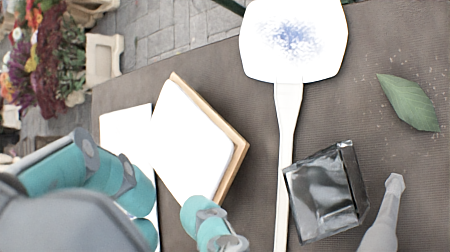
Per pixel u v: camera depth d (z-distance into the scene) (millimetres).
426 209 230
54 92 1385
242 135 344
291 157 304
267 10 320
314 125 296
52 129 2425
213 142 337
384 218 128
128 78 467
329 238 283
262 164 329
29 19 1763
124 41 1783
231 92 354
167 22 1559
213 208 158
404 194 243
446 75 222
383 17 257
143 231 160
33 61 1570
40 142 1864
